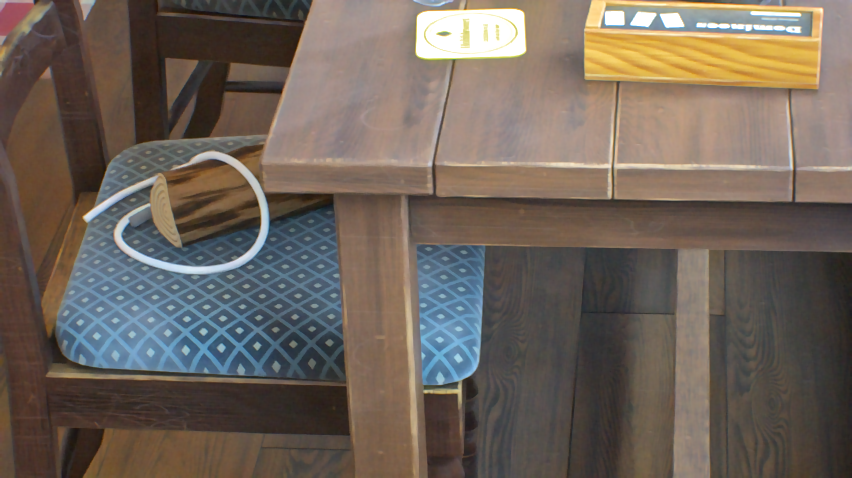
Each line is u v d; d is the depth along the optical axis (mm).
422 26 2032
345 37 2023
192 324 2129
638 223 1912
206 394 2153
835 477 2694
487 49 1988
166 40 2851
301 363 2113
